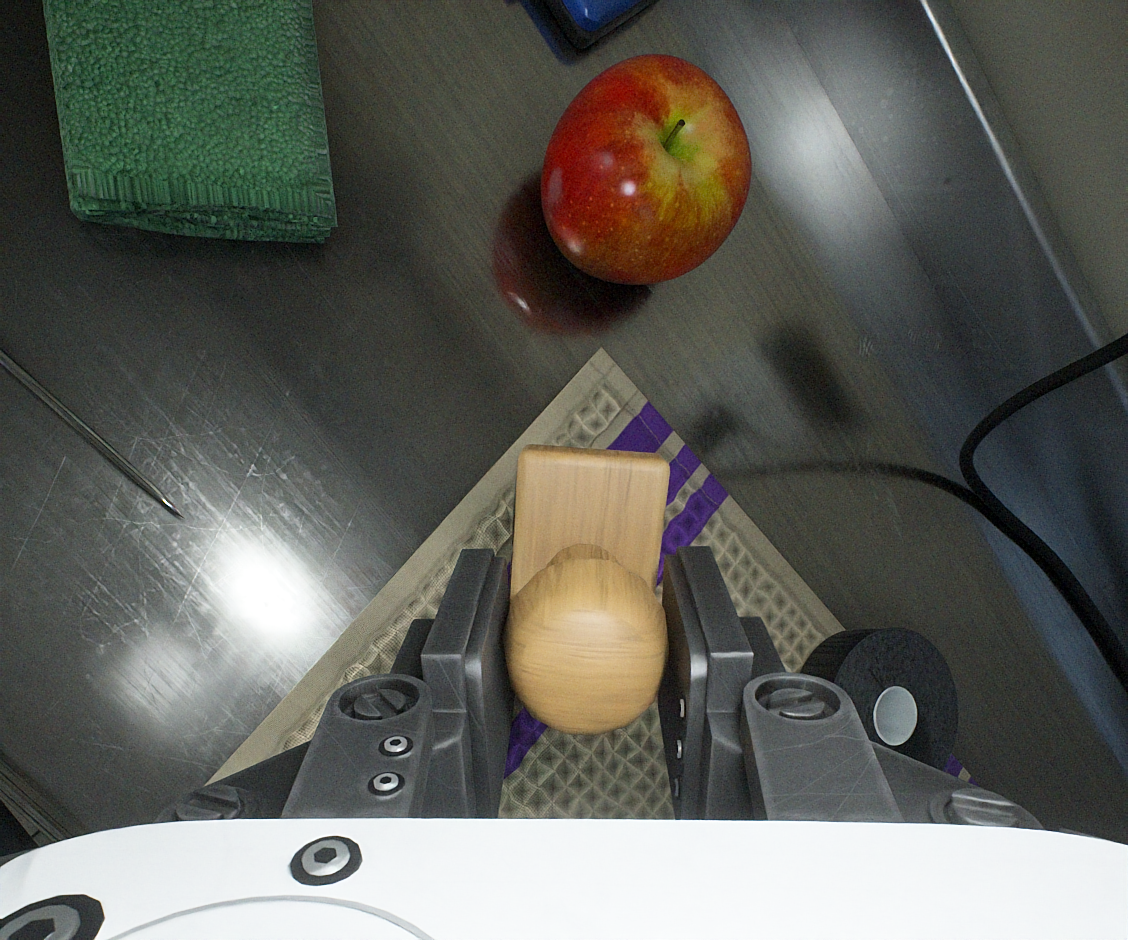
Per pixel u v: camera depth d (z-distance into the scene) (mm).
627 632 105
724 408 369
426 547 310
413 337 311
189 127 260
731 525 367
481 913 51
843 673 361
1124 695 487
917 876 54
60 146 264
